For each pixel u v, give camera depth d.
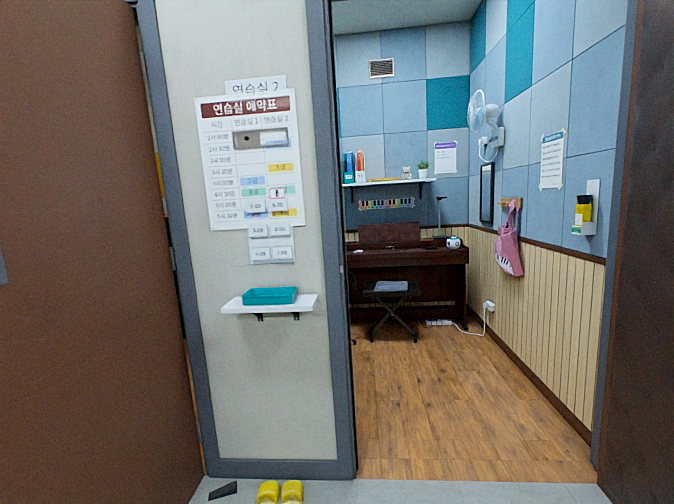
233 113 1.238
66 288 0.883
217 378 1.452
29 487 0.765
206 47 1.209
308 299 1.269
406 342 2.808
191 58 1.220
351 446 1.452
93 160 0.991
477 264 3.060
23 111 0.792
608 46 1.347
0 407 0.713
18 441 0.746
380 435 1.739
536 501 1.321
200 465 1.513
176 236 1.338
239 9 1.176
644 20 1.025
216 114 1.244
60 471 0.842
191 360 1.434
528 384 2.104
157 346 1.248
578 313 1.618
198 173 1.295
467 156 3.161
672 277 0.973
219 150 1.267
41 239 0.821
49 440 0.817
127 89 1.152
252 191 1.285
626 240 1.137
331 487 1.445
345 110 3.184
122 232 1.096
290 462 1.482
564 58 1.636
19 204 0.772
